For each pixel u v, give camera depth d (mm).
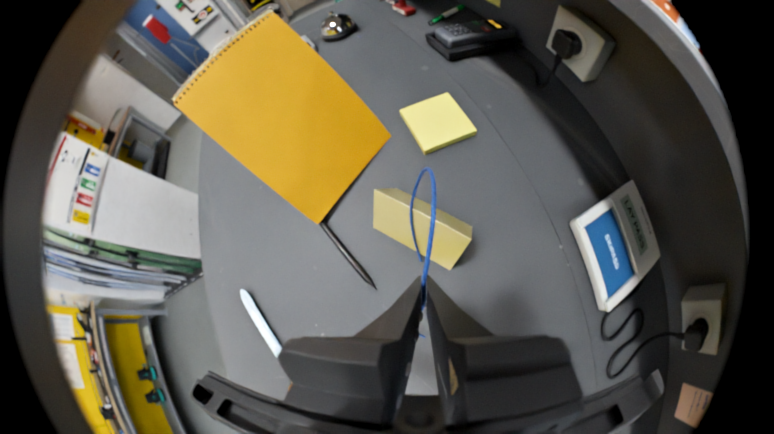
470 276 225
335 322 249
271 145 216
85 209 409
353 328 243
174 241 990
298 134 226
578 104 221
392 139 278
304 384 54
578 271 192
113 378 633
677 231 102
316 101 222
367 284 249
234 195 329
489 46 257
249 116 194
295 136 225
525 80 250
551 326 189
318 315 255
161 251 875
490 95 259
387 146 278
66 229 290
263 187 314
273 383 251
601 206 174
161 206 947
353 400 50
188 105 155
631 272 150
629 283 146
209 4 771
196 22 849
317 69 208
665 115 73
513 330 201
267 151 216
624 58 92
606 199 173
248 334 274
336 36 348
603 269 166
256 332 271
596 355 161
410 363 84
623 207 163
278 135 216
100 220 506
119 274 876
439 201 248
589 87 185
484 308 214
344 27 333
